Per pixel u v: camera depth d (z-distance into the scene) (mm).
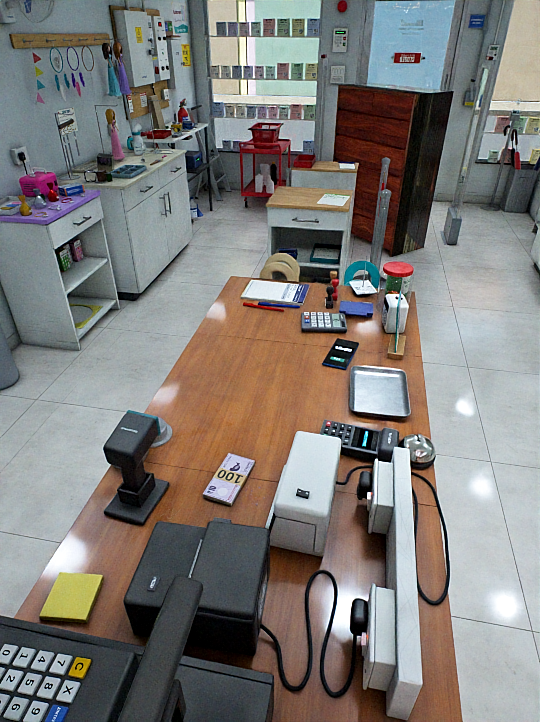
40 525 1980
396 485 856
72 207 2782
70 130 3398
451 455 2312
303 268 3222
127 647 640
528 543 1915
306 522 818
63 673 577
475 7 4721
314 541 843
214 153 5893
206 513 945
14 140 2883
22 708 549
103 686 564
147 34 4119
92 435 2421
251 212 5418
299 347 1442
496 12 4712
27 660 593
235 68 5406
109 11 3714
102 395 2688
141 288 3575
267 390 1269
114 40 3822
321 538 831
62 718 536
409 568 724
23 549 1888
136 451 865
